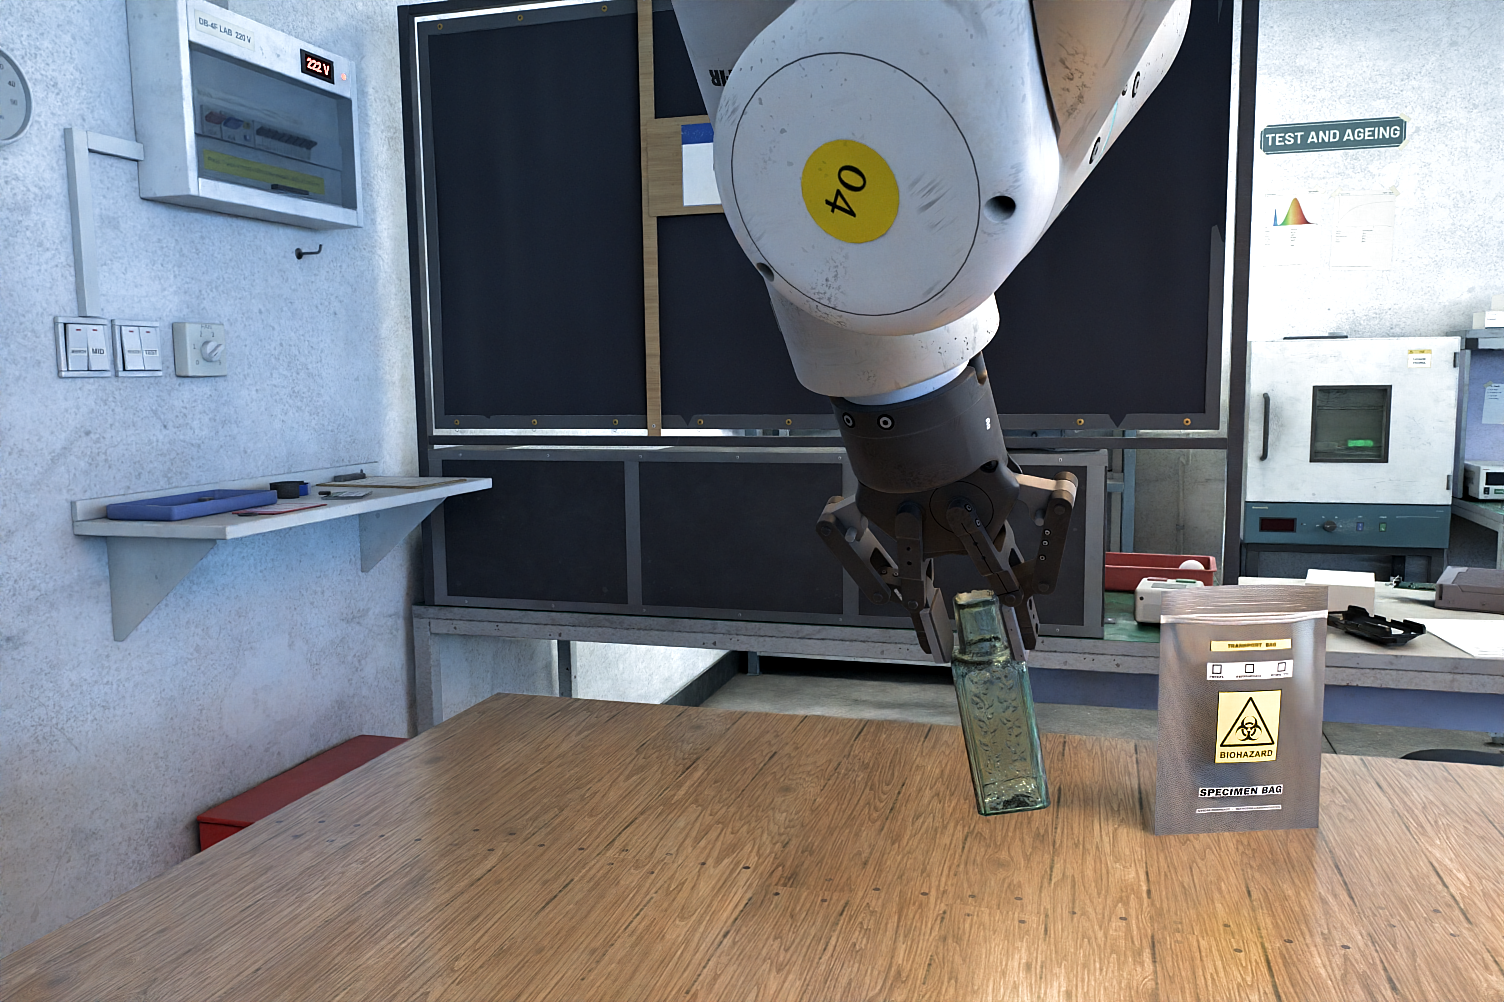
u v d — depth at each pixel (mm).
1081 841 1014
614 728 1356
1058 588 2090
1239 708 1001
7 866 1593
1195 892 913
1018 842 1014
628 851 1006
